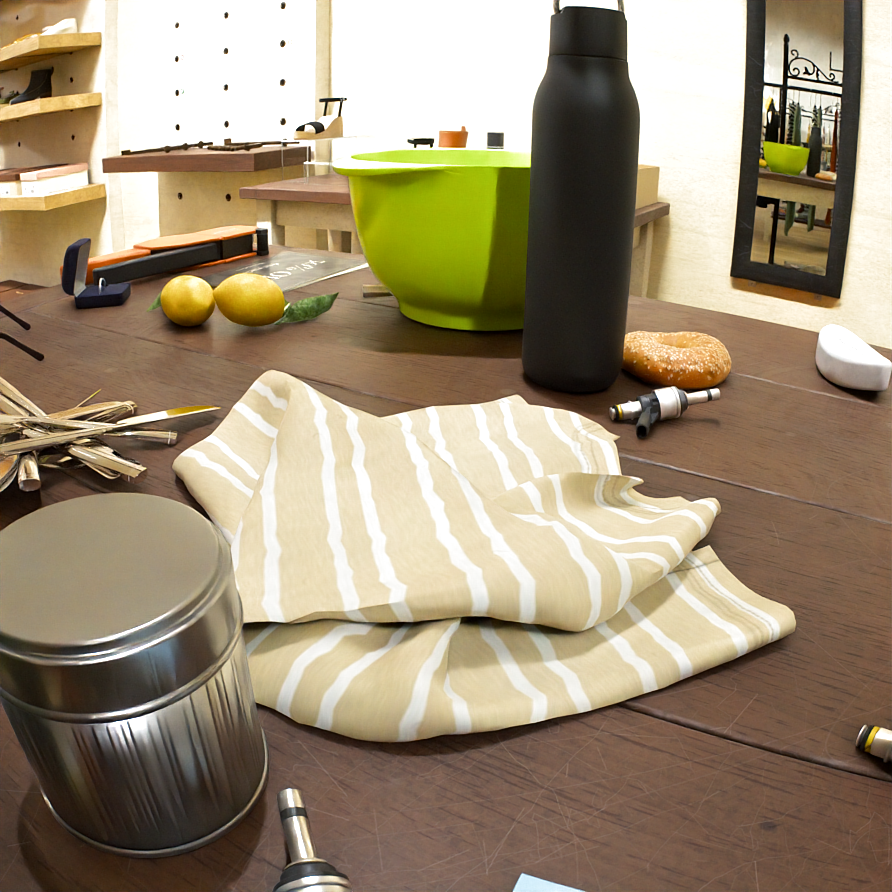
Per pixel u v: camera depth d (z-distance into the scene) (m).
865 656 0.258
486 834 0.196
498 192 0.542
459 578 0.263
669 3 1.876
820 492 0.384
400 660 0.237
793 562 0.323
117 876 0.171
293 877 0.159
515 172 0.536
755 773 0.211
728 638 0.262
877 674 0.247
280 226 2.324
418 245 0.579
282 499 0.314
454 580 0.262
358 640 0.256
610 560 0.277
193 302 0.622
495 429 0.433
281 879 0.164
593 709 0.241
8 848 0.171
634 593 0.278
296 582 0.266
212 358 0.570
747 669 0.258
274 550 0.283
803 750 0.217
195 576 0.176
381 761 0.223
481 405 0.447
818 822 0.188
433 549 0.289
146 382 0.523
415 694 0.226
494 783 0.214
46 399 0.492
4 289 3.795
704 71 1.907
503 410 0.446
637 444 0.440
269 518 0.300
